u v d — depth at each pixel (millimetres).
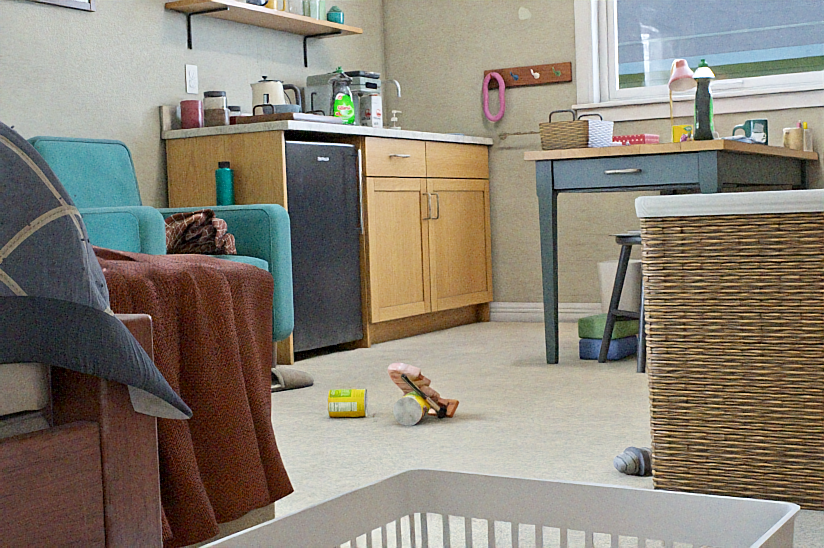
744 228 2103
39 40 4144
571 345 4758
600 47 5653
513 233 5858
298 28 5323
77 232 1027
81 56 4316
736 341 2128
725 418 2148
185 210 4144
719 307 2137
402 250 5145
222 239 3765
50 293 1007
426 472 1370
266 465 1510
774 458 2114
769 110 5209
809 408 2078
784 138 4903
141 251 3420
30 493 988
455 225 5574
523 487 1305
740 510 1178
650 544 1913
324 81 5390
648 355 2218
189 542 1367
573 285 5718
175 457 1353
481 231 5812
